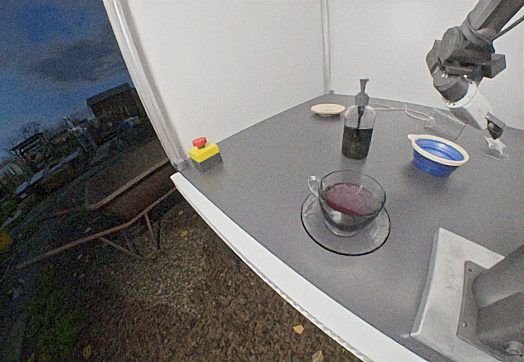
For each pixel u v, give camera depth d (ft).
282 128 1.945
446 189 0.768
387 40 1.930
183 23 1.155
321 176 1.111
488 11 0.246
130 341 1.979
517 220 0.443
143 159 4.116
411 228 0.659
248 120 2.151
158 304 2.539
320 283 0.588
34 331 1.788
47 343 1.664
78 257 3.600
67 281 2.955
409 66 1.923
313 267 0.647
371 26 1.960
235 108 1.941
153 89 1.252
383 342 0.374
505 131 1.105
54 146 13.894
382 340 0.380
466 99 0.660
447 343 0.262
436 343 0.277
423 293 0.431
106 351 1.791
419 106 2.048
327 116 2.067
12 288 2.611
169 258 3.358
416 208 0.736
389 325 0.402
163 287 2.814
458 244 0.473
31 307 2.184
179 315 2.367
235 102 1.907
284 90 2.402
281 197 1.023
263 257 0.740
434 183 0.831
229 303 2.477
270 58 1.985
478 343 0.211
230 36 1.506
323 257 0.672
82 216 5.323
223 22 1.384
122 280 2.979
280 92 2.360
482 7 0.259
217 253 3.319
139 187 2.815
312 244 0.734
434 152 1.001
